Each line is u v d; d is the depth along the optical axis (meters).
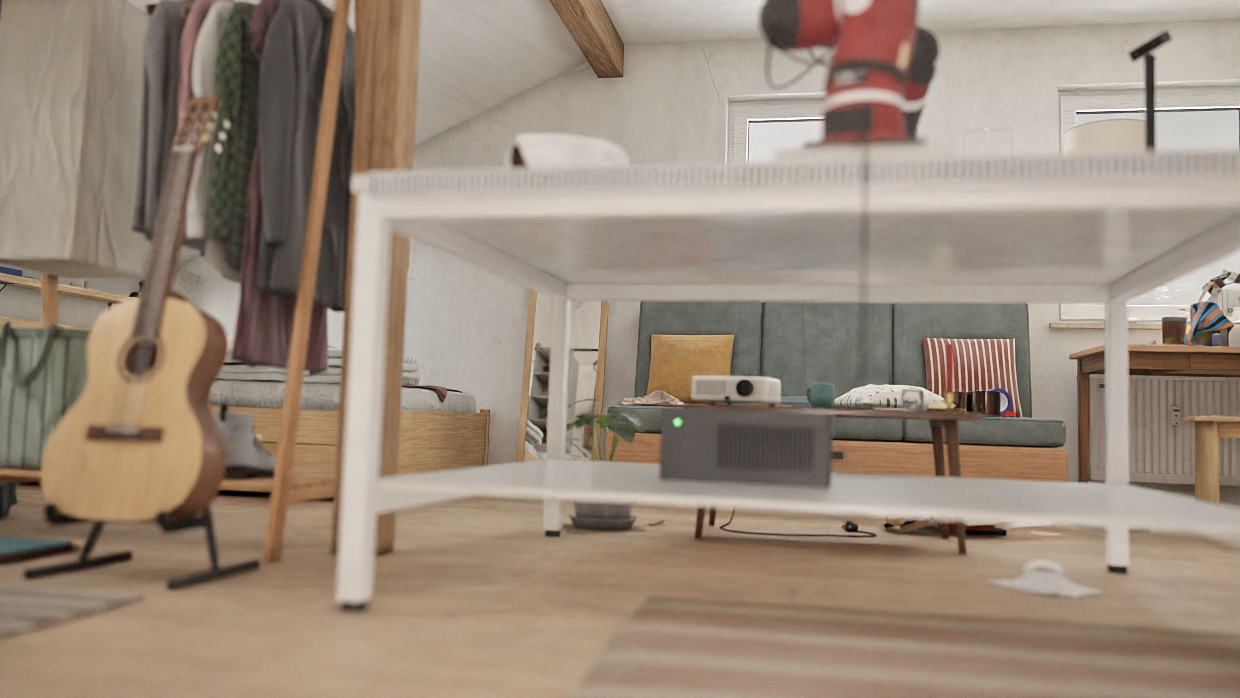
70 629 1.571
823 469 2.087
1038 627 1.820
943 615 1.921
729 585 2.203
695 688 1.331
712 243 2.249
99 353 2.106
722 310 4.899
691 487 1.961
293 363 2.394
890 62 1.666
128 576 2.062
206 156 2.448
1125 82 4.795
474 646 1.548
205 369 2.095
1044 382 4.758
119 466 2.018
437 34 4.476
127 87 2.768
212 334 2.101
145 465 2.007
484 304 5.354
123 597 1.790
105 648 1.458
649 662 1.463
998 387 4.396
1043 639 1.717
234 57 2.445
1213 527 1.509
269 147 2.389
